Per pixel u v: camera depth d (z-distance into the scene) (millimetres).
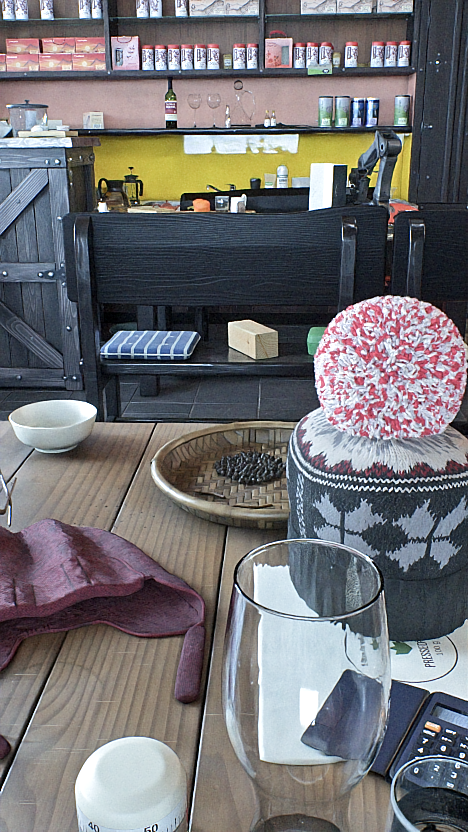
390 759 511
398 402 607
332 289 2459
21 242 3589
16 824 472
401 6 4605
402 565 615
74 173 3699
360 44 4934
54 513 865
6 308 3670
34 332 3701
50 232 3567
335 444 645
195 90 5099
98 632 655
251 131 4900
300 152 5183
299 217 2392
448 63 4633
